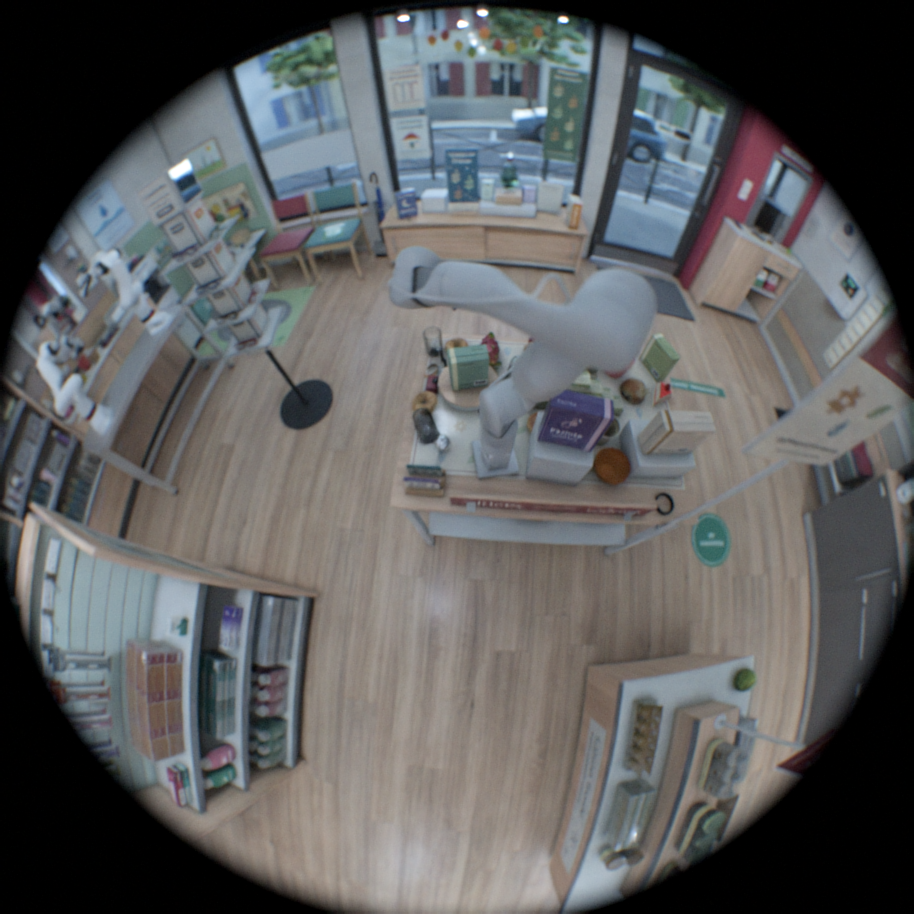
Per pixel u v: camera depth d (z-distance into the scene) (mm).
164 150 1226
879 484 807
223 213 2169
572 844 728
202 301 2374
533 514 932
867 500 904
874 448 1014
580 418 705
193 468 1931
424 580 1607
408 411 1089
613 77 990
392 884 775
